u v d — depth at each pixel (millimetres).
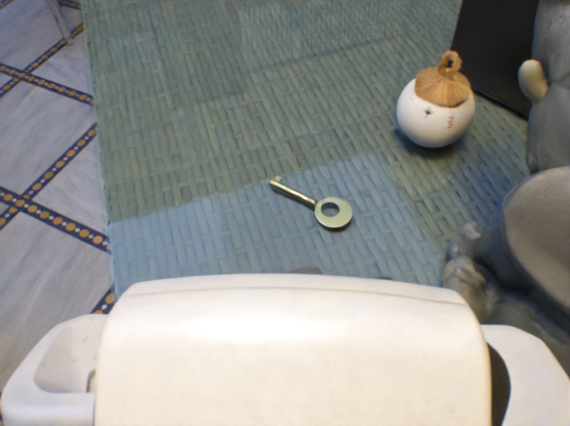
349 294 81
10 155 1578
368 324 76
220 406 75
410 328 76
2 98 1751
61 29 1859
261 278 86
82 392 148
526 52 462
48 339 186
